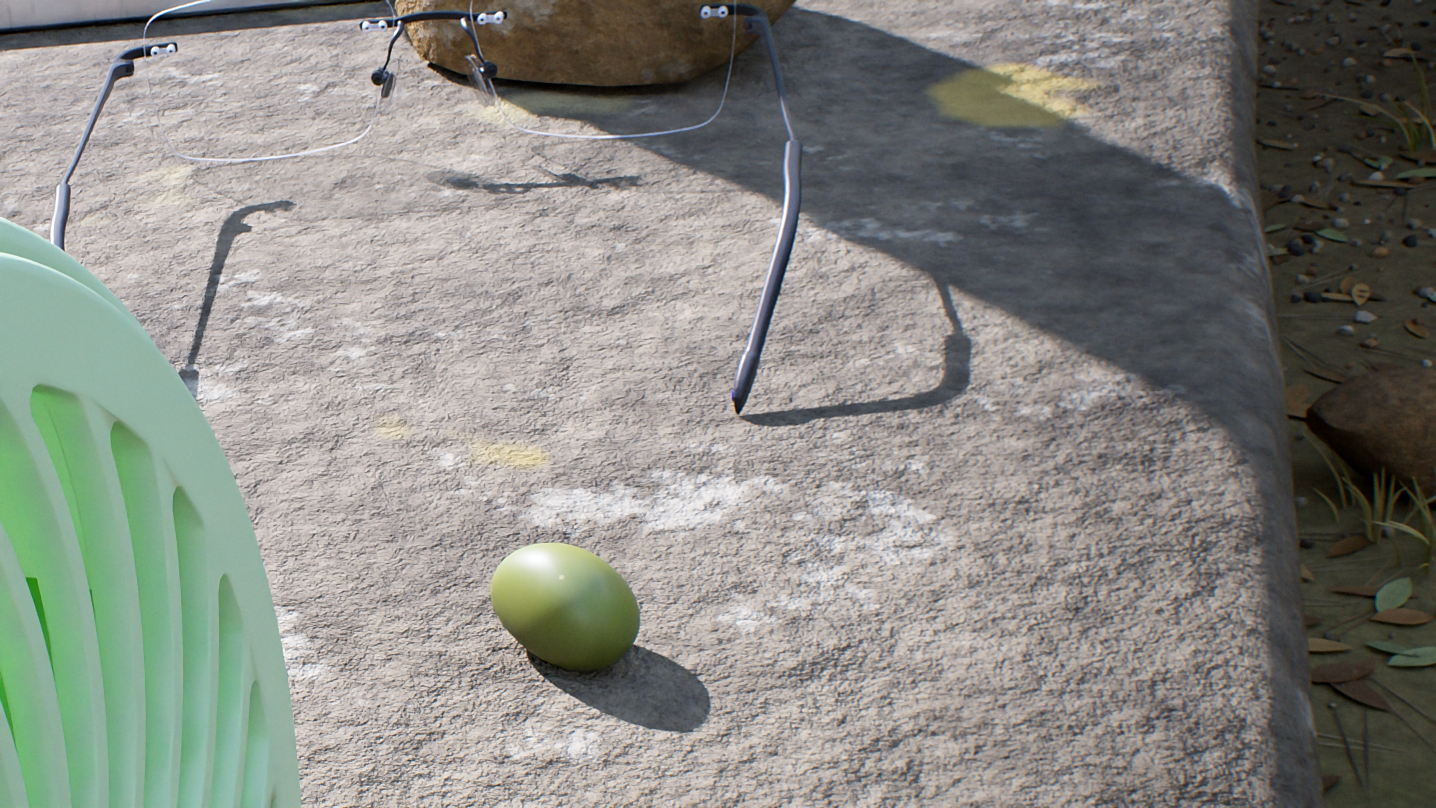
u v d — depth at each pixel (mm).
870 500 356
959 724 302
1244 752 292
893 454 368
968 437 370
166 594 130
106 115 560
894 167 475
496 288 443
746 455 373
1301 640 331
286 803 152
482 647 331
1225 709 300
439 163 507
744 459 372
